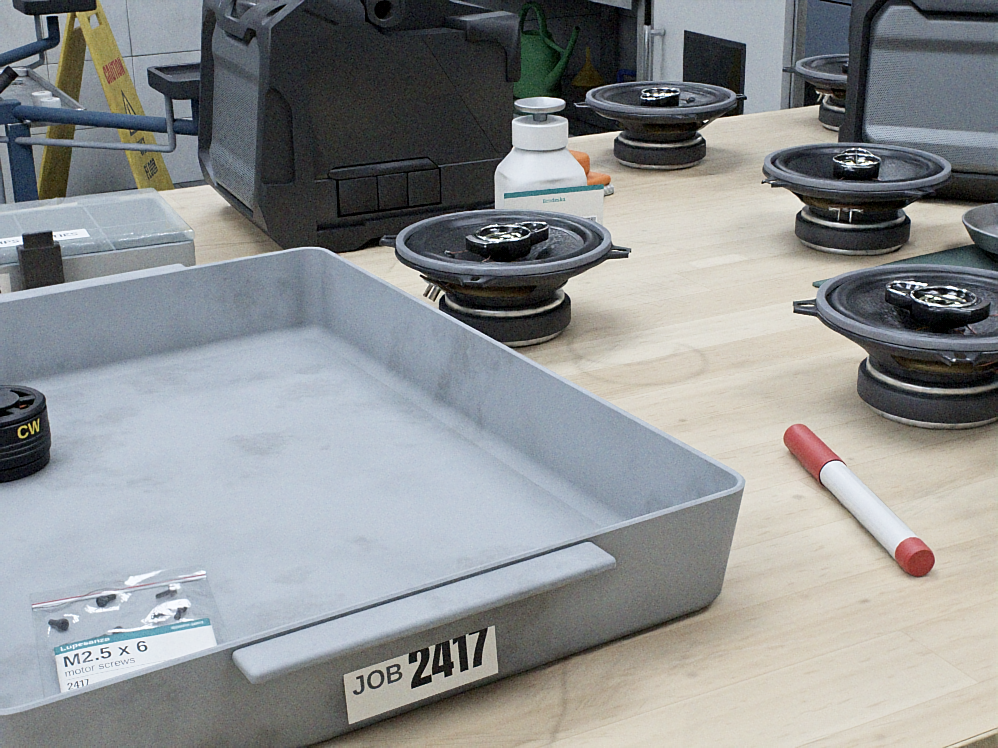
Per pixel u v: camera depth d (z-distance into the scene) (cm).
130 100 443.1
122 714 47.8
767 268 104.0
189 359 87.8
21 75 336.8
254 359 87.8
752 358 88.0
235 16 108.9
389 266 105.7
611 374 85.9
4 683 56.4
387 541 66.6
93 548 66.3
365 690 52.7
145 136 448.0
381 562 64.8
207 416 80.0
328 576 63.7
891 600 62.0
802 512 69.5
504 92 110.2
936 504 70.1
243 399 82.2
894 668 57.3
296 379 84.8
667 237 111.4
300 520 68.6
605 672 57.3
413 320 81.8
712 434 77.9
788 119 149.0
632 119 127.3
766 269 103.8
